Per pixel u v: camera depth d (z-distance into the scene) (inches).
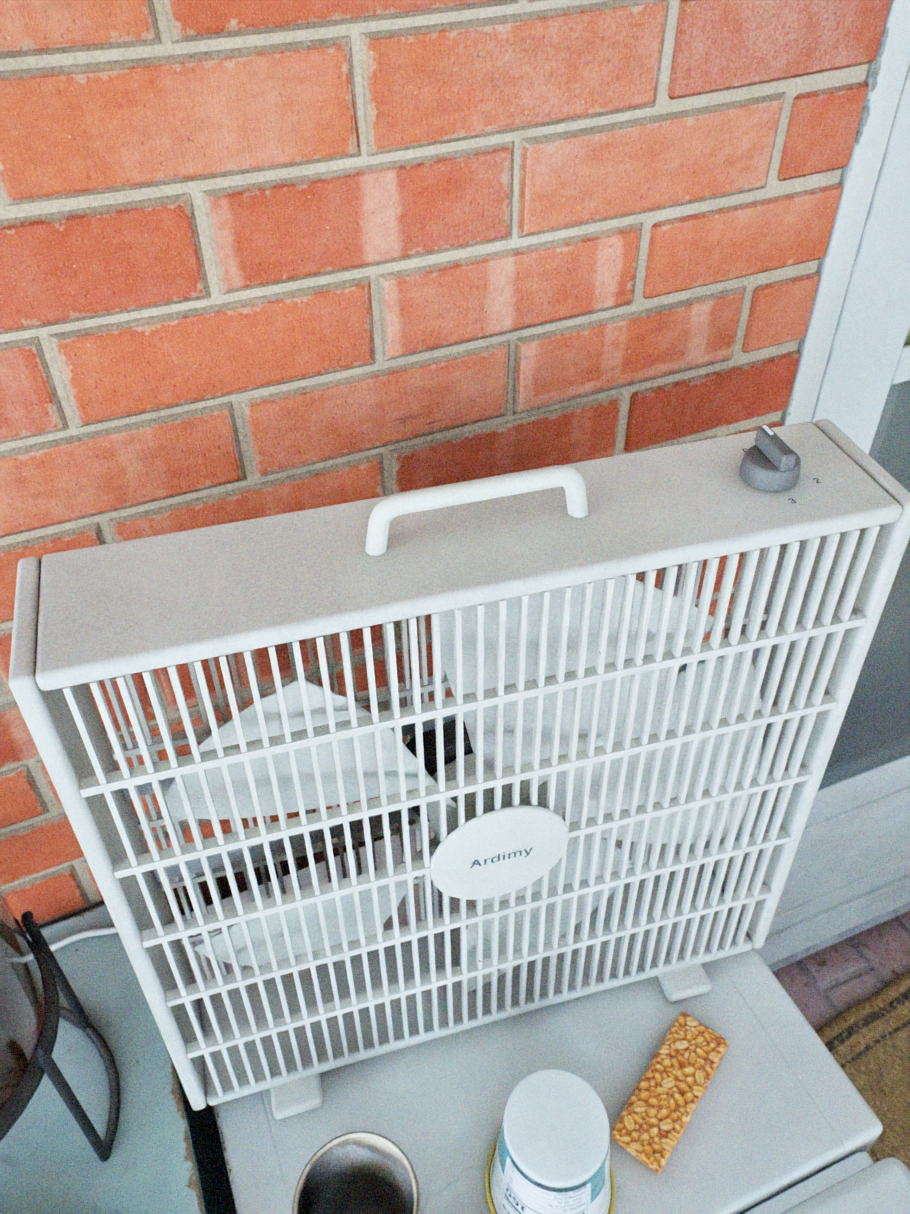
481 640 21.73
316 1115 31.96
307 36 22.30
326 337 26.66
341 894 26.38
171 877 29.30
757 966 35.42
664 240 29.21
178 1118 31.25
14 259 22.50
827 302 33.40
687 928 35.48
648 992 34.75
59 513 26.68
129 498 27.24
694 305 31.14
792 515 22.44
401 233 25.77
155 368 25.29
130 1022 33.49
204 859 23.94
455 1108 32.03
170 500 27.94
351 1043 32.64
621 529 22.17
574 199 27.20
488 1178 30.24
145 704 31.96
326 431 28.46
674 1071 32.24
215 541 22.07
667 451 24.47
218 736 21.41
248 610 20.34
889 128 30.13
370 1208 29.71
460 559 21.46
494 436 31.07
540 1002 33.60
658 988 34.85
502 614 21.39
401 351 27.86
